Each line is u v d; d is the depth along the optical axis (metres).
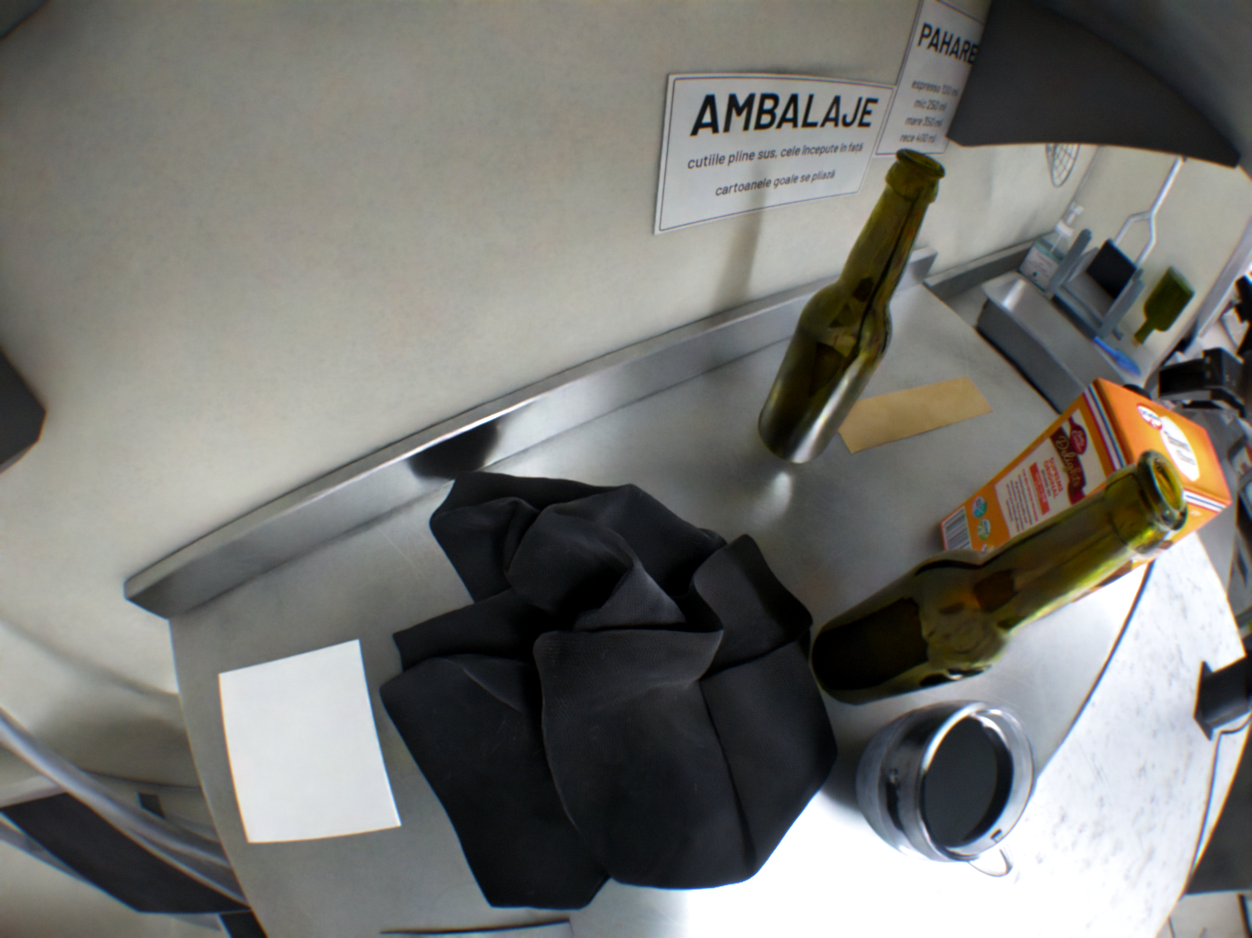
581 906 0.177
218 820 0.183
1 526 0.113
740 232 0.317
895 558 0.317
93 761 0.318
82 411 0.139
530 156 0.200
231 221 0.142
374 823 0.205
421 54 0.137
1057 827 0.225
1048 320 0.548
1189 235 0.437
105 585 0.208
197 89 0.093
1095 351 0.493
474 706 0.249
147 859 0.175
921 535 0.328
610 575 0.264
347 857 0.192
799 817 0.223
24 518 0.130
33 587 0.152
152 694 0.322
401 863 0.196
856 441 0.372
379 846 0.199
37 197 0.062
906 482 0.354
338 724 0.235
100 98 0.062
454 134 0.173
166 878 0.189
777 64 0.215
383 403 0.267
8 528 0.119
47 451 0.130
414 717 0.241
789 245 0.357
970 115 0.296
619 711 0.228
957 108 0.303
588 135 0.206
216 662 0.244
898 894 0.189
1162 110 0.130
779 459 0.360
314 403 0.237
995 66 0.246
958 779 0.172
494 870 0.186
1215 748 0.201
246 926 0.341
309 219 0.164
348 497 0.285
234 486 0.239
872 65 0.238
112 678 0.264
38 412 0.111
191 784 0.577
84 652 0.221
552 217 0.234
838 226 0.368
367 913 0.173
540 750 0.235
